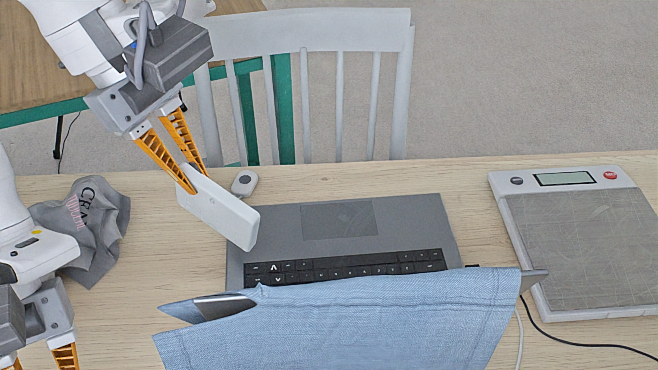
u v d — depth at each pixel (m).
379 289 0.504
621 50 2.474
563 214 0.810
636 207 0.819
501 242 0.818
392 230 0.813
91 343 0.708
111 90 0.607
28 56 1.074
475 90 2.278
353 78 2.331
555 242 0.775
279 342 0.540
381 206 0.844
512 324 0.728
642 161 0.933
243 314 0.507
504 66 2.391
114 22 0.572
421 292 0.509
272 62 1.123
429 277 0.509
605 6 2.730
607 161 0.933
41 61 1.063
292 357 0.561
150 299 0.752
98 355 0.698
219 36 0.985
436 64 2.399
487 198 0.876
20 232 0.549
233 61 1.086
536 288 0.737
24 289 0.559
